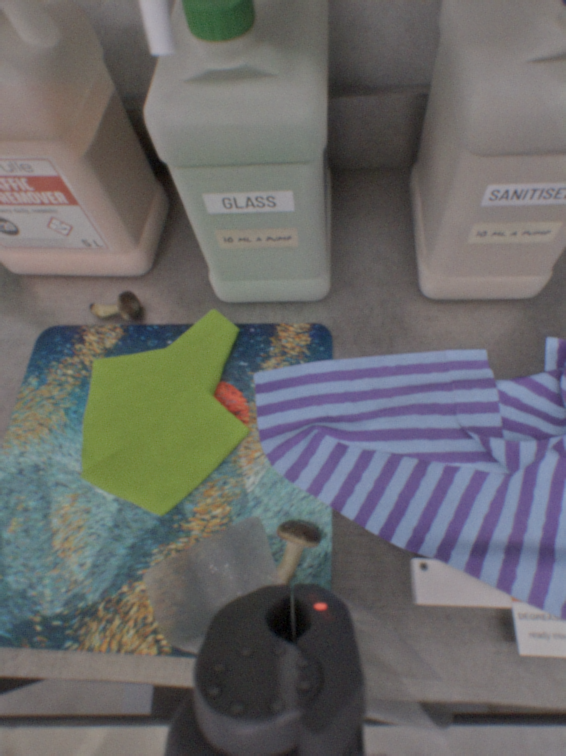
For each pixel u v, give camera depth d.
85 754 0.366
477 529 0.394
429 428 0.430
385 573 0.385
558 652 0.333
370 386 0.460
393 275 0.520
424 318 0.492
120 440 0.444
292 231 0.412
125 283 0.544
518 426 0.422
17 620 0.387
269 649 0.174
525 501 0.401
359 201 0.574
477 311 0.491
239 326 0.502
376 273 0.523
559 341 0.461
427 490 0.412
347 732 0.141
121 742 0.368
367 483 0.418
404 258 0.529
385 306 0.502
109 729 0.372
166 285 0.538
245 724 0.137
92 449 0.444
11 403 0.484
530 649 0.335
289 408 0.454
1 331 0.527
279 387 0.465
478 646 0.357
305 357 0.479
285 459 0.429
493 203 0.373
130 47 0.489
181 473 0.420
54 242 0.501
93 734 0.372
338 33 0.470
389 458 0.426
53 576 0.401
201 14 0.269
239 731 0.137
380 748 0.354
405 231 0.547
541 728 0.353
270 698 0.147
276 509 0.413
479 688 0.345
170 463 0.426
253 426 0.450
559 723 0.354
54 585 0.398
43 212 0.458
